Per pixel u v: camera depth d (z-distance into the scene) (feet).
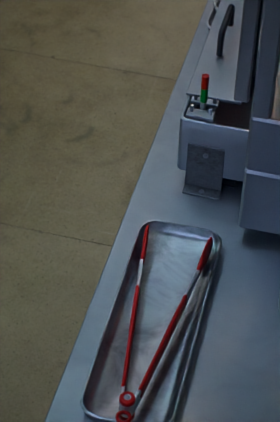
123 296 4.353
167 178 4.839
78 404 4.031
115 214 8.855
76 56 10.204
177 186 4.808
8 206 8.881
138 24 10.560
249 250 4.566
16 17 10.581
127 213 4.689
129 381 4.093
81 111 9.687
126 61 10.175
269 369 4.161
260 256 4.545
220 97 4.675
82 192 9.012
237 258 4.534
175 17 10.651
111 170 9.196
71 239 8.658
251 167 4.369
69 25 10.519
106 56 10.216
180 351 4.193
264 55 4.033
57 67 10.088
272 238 4.615
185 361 4.142
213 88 4.713
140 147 9.395
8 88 9.869
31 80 9.953
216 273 4.476
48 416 3.992
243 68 4.094
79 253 8.561
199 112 4.611
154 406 4.022
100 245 8.624
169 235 4.593
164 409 4.014
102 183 9.089
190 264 4.491
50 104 9.738
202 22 5.611
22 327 8.059
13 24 10.505
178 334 4.248
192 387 4.095
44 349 7.930
